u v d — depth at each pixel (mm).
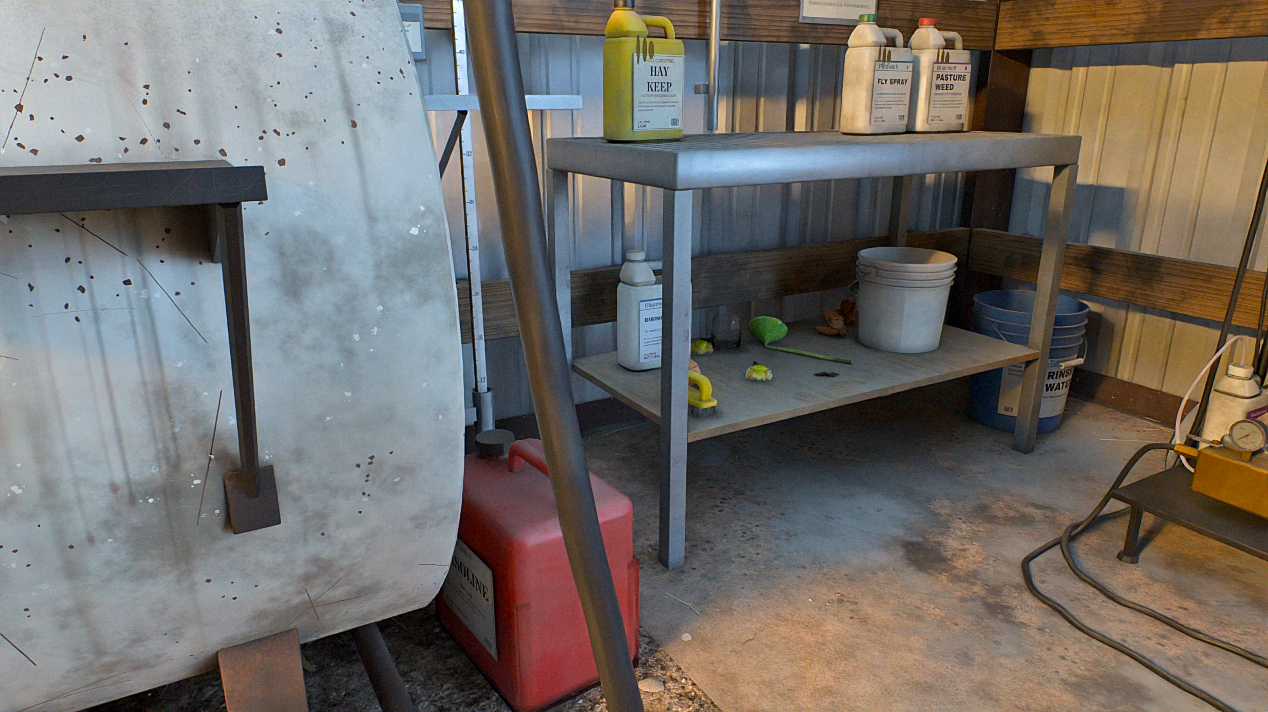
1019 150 1923
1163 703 1335
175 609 769
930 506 1977
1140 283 2306
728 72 2361
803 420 2501
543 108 1167
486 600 1303
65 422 641
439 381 788
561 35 2087
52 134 632
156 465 684
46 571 677
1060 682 1383
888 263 2093
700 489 2063
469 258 1630
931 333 2153
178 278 665
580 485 683
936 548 1793
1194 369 2404
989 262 2716
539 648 1276
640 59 1710
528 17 1832
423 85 1954
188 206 669
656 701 1343
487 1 546
